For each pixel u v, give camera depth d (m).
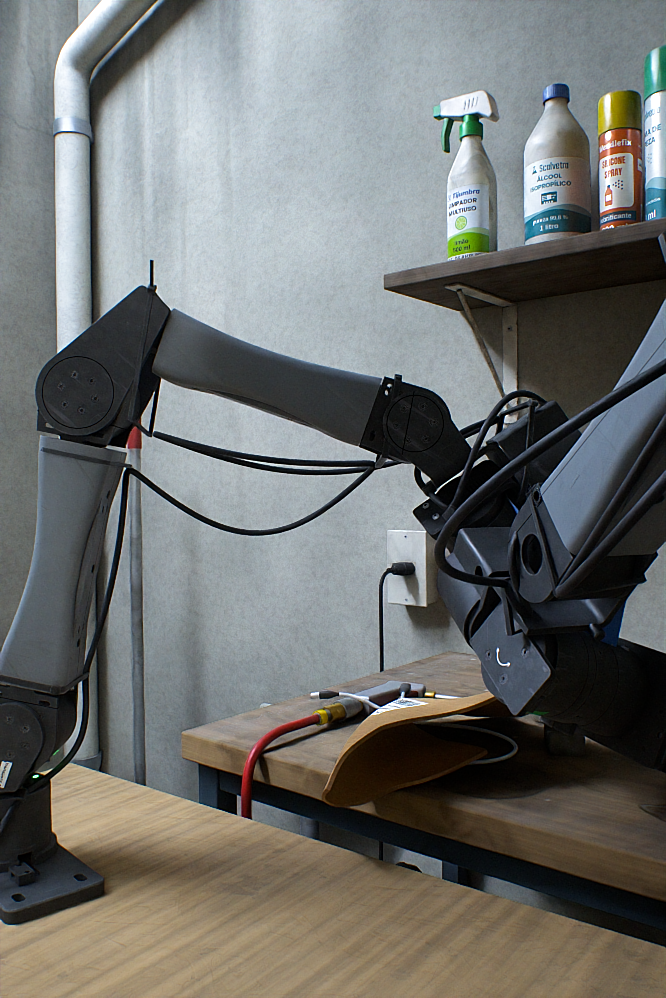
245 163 1.585
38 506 0.635
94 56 1.790
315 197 1.478
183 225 1.701
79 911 0.595
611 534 0.348
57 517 0.632
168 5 1.717
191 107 1.678
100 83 1.868
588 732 0.583
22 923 0.579
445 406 0.636
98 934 0.564
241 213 1.595
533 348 1.222
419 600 1.312
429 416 0.629
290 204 1.515
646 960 0.525
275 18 1.529
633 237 0.929
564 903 1.209
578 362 1.179
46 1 1.854
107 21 1.719
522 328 1.232
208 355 0.632
